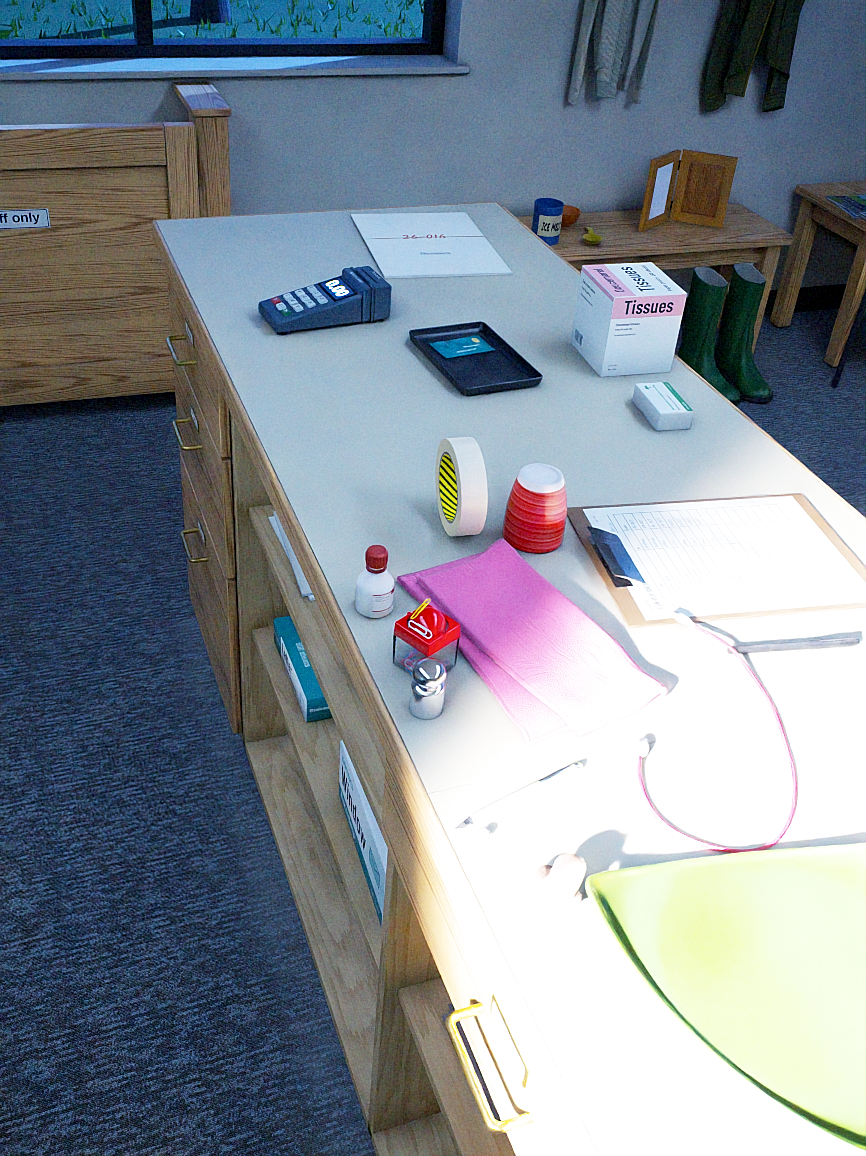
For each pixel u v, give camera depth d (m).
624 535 1.337
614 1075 0.795
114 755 2.305
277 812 2.057
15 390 3.213
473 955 0.966
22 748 2.303
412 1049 1.500
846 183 4.058
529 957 0.867
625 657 1.140
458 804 0.987
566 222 3.665
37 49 3.110
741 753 1.061
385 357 1.682
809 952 0.878
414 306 1.839
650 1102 0.781
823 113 3.940
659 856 0.956
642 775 1.030
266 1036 1.835
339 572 1.246
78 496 3.050
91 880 2.055
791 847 0.973
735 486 1.451
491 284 1.935
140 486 3.110
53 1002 1.857
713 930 0.888
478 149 3.583
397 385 1.612
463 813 0.979
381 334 1.745
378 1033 1.456
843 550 1.344
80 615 2.652
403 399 1.580
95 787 2.233
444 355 1.689
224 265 1.922
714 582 1.273
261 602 2.003
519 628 1.173
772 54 3.635
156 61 3.183
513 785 1.009
